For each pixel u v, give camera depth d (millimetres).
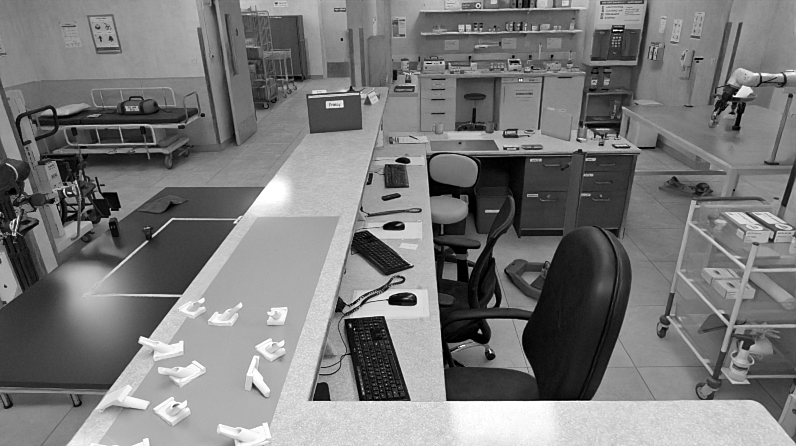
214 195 3072
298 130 7920
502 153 3906
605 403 952
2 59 5984
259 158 6560
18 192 2369
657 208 4788
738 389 2587
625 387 2621
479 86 7572
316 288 1353
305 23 12468
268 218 1790
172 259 2317
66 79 6545
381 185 3251
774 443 857
